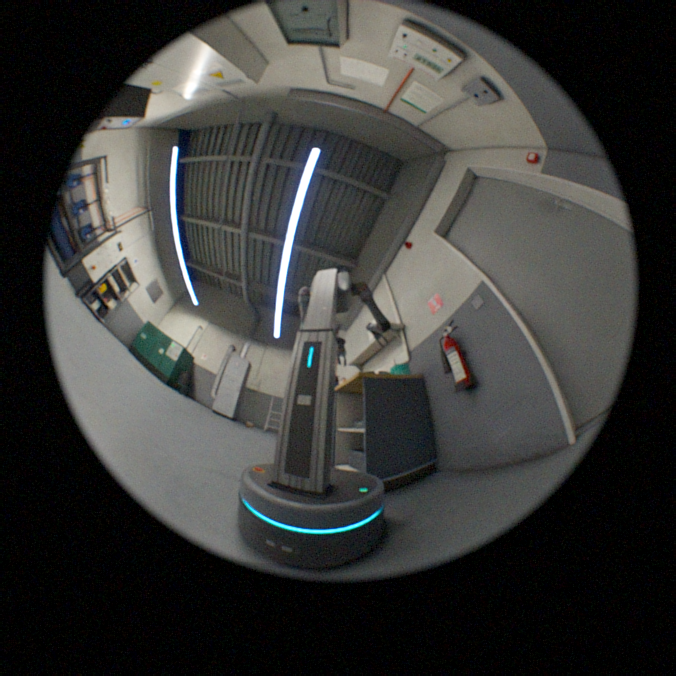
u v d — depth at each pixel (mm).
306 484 164
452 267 1122
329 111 1314
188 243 4006
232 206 3410
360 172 3031
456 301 999
